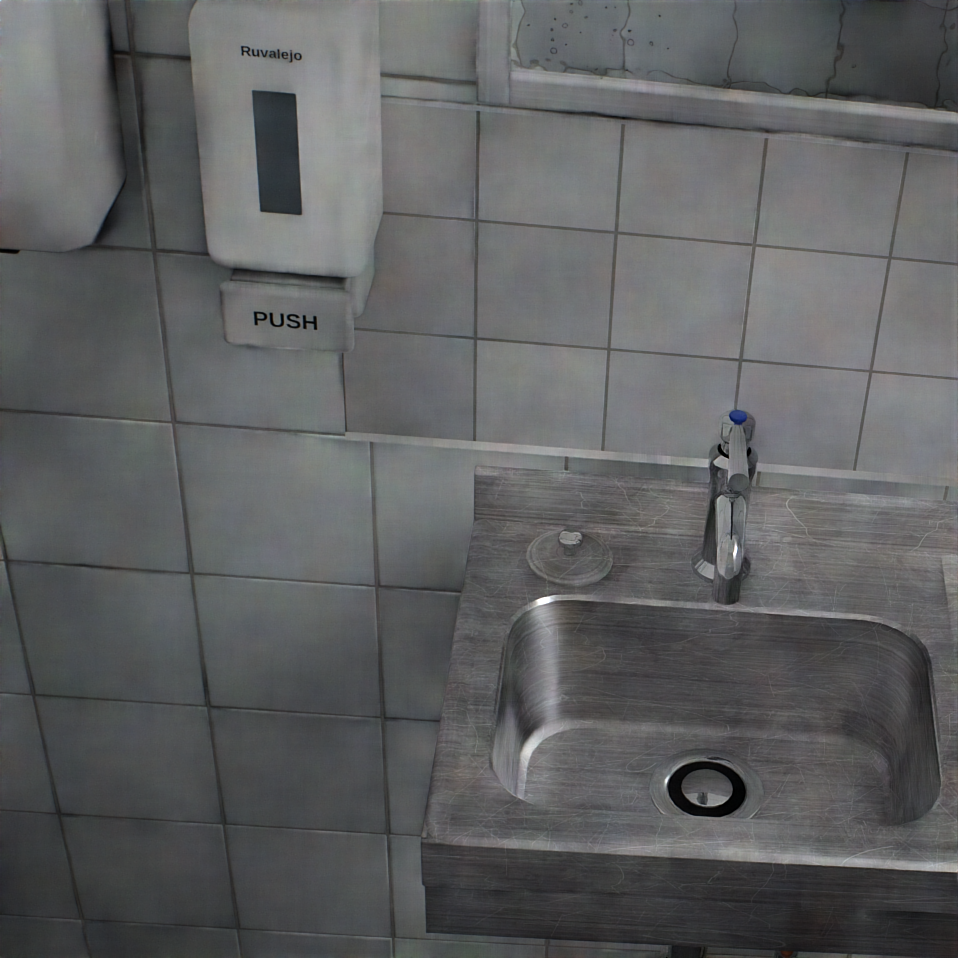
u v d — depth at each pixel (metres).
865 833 1.295
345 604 1.558
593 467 1.479
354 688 1.621
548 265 1.354
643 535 1.509
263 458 1.455
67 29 1.107
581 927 1.303
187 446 1.444
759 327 1.399
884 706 1.506
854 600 1.483
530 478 1.470
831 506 1.505
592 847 1.249
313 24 1.139
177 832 1.729
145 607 1.548
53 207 1.150
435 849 1.240
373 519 1.503
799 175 1.318
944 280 1.381
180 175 1.292
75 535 1.494
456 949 1.860
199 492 1.473
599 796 1.452
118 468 1.453
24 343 1.374
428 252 1.341
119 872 1.761
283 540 1.510
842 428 1.464
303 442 1.448
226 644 1.580
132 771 1.673
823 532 1.522
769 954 1.889
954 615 1.485
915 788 1.421
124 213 1.309
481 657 1.375
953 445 1.480
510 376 1.415
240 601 1.549
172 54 1.233
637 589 1.457
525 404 1.433
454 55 1.247
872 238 1.354
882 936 1.327
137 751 1.657
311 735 1.655
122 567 1.519
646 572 1.474
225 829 1.732
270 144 1.184
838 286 1.379
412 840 1.752
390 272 1.350
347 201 1.217
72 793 1.688
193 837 1.734
